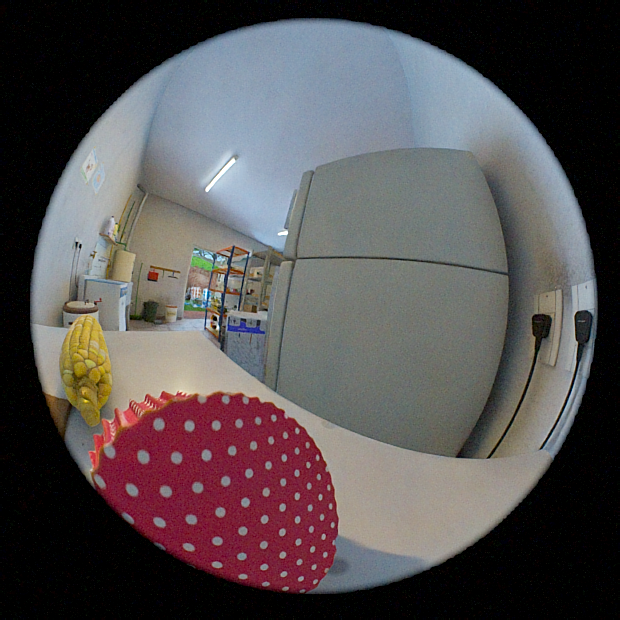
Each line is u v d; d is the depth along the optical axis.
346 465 0.056
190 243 2.813
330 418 0.308
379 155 0.280
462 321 0.191
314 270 0.364
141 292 1.960
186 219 2.546
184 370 0.112
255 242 4.645
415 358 0.232
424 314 0.231
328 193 0.361
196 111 0.470
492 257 0.155
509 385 0.113
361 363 0.287
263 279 1.685
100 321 0.525
